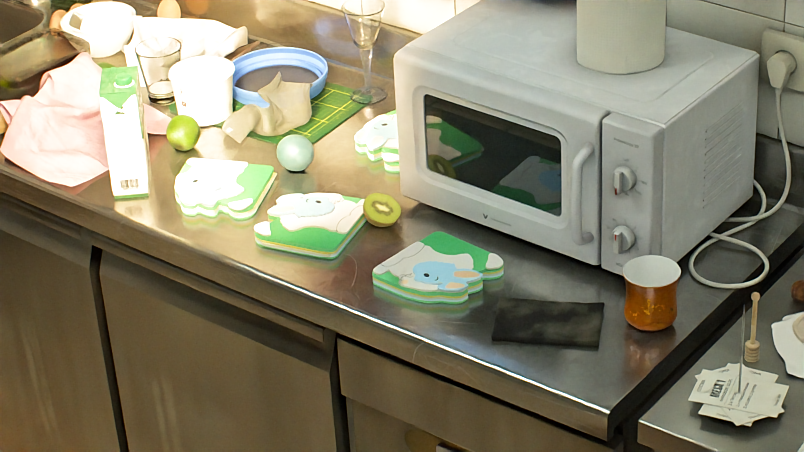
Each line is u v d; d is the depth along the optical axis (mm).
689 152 2651
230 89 3133
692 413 2437
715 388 2457
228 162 2983
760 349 2559
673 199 2651
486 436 2630
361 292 2693
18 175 3002
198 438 3056
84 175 2985
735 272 2728
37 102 3102
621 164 2599
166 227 2853
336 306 2669
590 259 2714
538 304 2646
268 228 2807
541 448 2574
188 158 3039
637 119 2590
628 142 2574
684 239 2720
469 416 2632
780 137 2854
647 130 2557
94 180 2980
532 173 2720
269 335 2829
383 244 2806
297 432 2886
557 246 2742
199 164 2979
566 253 2738
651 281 2621
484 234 2827
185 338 2950
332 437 2839
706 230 2775
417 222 2859
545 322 2606
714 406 2425
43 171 2992
